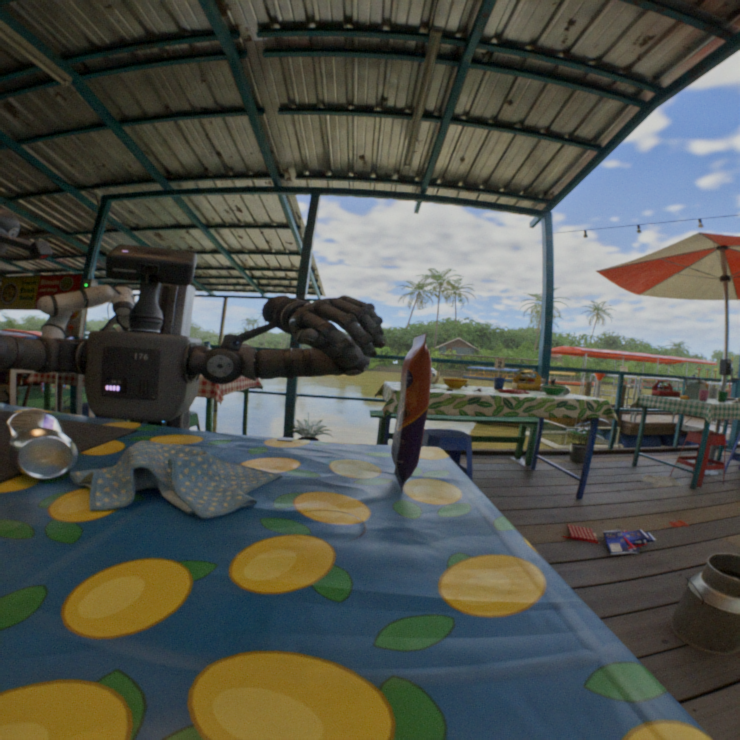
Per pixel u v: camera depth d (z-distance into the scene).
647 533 1.262
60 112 1.642
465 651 0.124
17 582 0.122
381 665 0.115
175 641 0.114
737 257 2.187
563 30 1.066
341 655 0.120
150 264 0.614
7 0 0.679
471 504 0.321
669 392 2.375
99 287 1.408
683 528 1.320
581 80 1.424
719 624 0.547
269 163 2.421
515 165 2.396
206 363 0.683
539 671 0.106
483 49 1.277
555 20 1.011
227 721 0.076
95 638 0.103
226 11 1.056
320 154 2.459
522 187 2.697
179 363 0.672
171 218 3.539
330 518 0.276
